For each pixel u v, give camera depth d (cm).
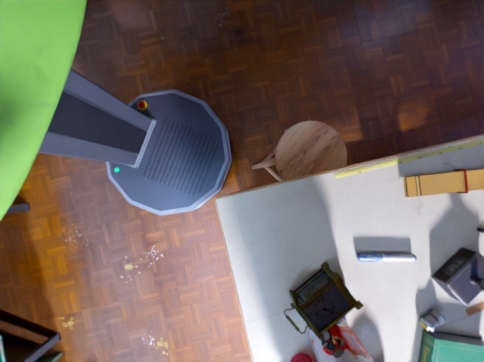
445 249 45.7
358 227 45.5
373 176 45.5
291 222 45.4
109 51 120.4
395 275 45.6
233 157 121.2
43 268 120.3
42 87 20.7
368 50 121.8
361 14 121.7
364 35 121.8
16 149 20.6
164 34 120.7
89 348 120.6
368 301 45.6
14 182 21.8
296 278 45.4
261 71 121.2
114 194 120.6
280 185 45.3
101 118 64.6
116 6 120.4
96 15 120.3
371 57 121.8
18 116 19.6
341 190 45.5
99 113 63.1
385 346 45.6
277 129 121.4
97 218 120.5
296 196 45.4
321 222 45.4
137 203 94.7
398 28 121.9
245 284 45.3
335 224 45.5
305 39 121.4
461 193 45.7
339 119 121.7
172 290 121.0
